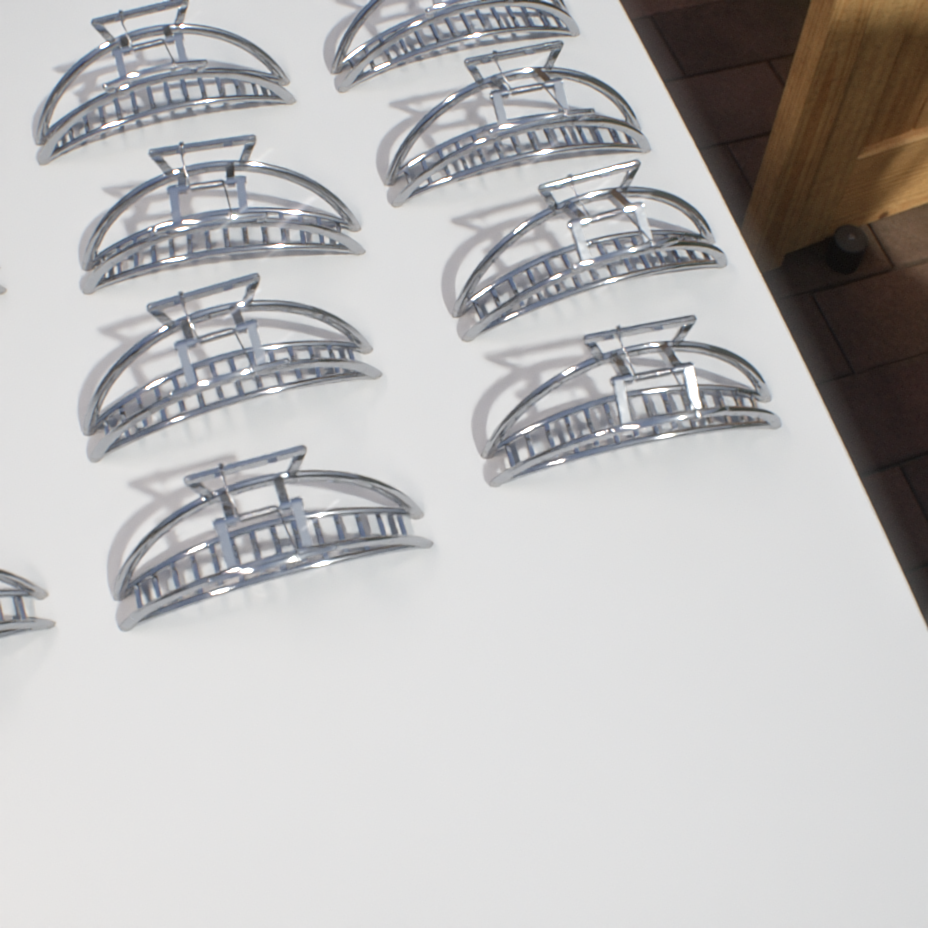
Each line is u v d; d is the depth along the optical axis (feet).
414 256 1.673
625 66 1.829
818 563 1.491
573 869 1.334
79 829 1.343
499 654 1.438
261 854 1.336
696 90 4.906
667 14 5.090
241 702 1.409
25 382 1.583
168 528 1.391
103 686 1.414
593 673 1.430
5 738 1.385
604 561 1.489
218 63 1.821
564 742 1.395
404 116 1.779
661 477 1.537
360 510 1.468
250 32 1.850
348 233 1.688
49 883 1.316
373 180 1.727
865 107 3.910
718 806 1.365
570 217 1.543
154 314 1.449
